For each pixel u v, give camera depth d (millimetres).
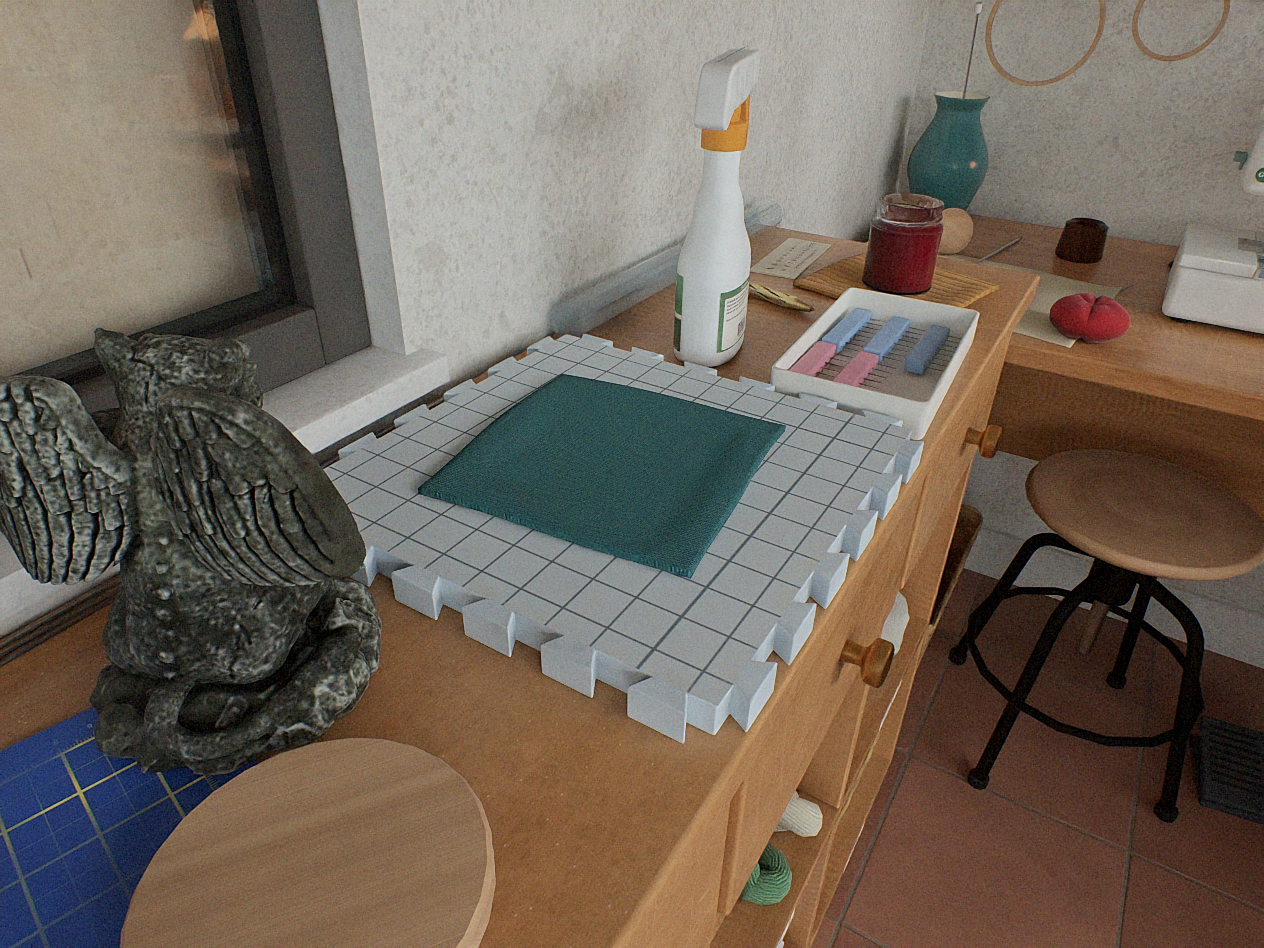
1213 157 1306
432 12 523
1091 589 1230
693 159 864
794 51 999
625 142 748
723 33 841
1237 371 957
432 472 502
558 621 395
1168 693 1543
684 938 408
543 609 401
